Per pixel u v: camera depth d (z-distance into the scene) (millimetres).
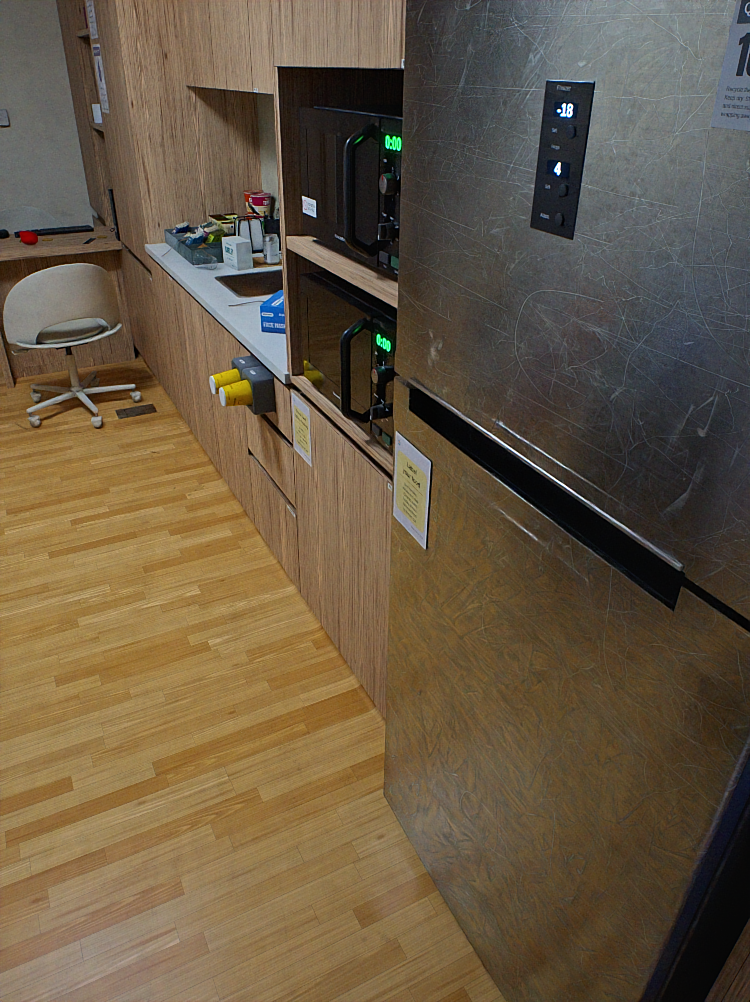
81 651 2289
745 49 554
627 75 658
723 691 733
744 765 745
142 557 2726
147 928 1555
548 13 725
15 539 2815
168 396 4004
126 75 2984
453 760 1359
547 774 1068
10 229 4594
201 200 3358
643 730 855
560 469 879
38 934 1537
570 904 1097
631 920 967
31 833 1743
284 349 2140
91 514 2977
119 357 4457
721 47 572
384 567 1691
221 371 2641
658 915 913
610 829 960
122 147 3369
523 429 927
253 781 1885
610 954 1032
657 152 650
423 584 1305
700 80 595
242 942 1534
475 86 856
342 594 2003
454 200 950
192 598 2523
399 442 1263
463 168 916
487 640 1137
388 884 1650
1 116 4333
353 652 2033
